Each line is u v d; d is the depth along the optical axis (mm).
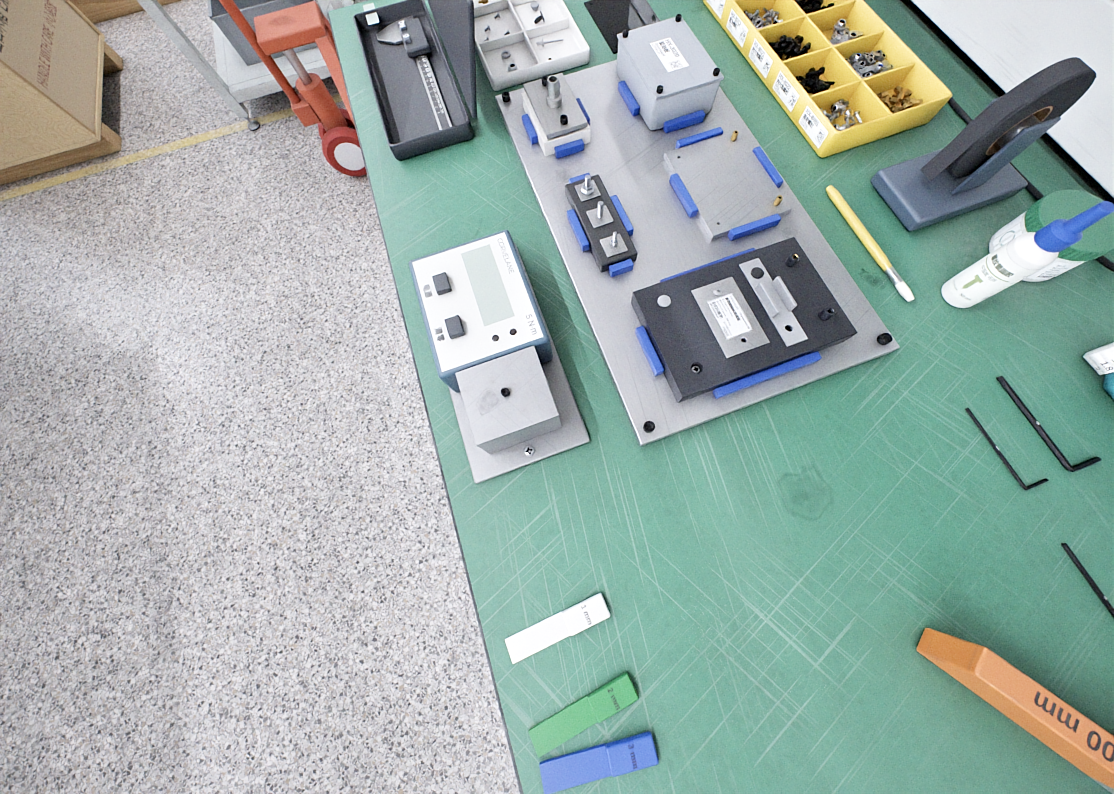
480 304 318
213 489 1121
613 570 299
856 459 318
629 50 406
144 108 1627
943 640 261
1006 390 329
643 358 339
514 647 285
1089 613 278
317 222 1405
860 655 276
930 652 263
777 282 326
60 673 992
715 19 489
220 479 1129
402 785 893
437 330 313
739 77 456
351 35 508
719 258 367
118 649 1003
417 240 403
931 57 453
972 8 407
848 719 265
